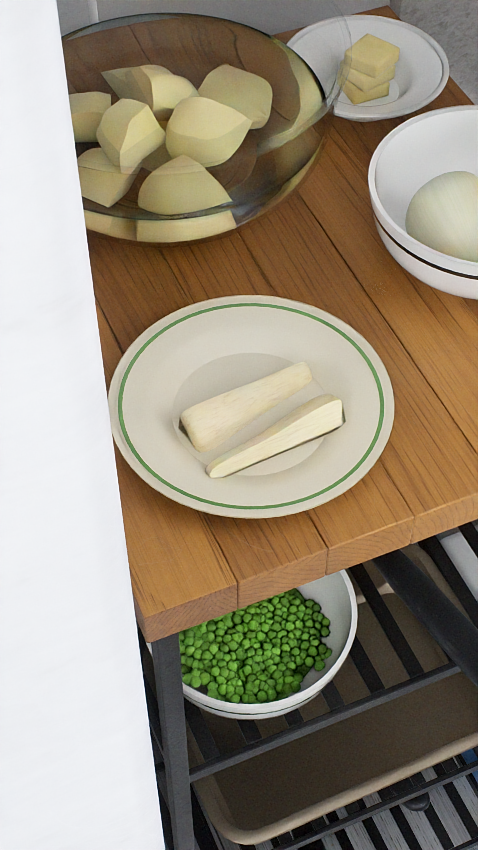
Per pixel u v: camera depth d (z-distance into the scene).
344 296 0.822
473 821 1.358
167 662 0.739
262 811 1.118
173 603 0.679
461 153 0.864
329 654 0.920
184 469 0.715
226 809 1.118
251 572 0.691
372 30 0.963
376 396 0.747
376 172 0.813
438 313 0.813
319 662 0.916
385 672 1.203
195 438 0.729
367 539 0.710
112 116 0.817
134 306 0.816
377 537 0.713
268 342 0.783
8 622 0.333
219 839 1.468
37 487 0.294
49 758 0.402
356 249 0.849
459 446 0.746
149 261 0.842
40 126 0.220
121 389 0.749
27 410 0.273
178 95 0.840
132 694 0.396
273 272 0.836
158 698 0.792
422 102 0.904
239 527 0.709
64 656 0.358
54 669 0.361
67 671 0.365
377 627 1.233
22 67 0.209
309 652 0.916
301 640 0.927
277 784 1.133
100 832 0.465
